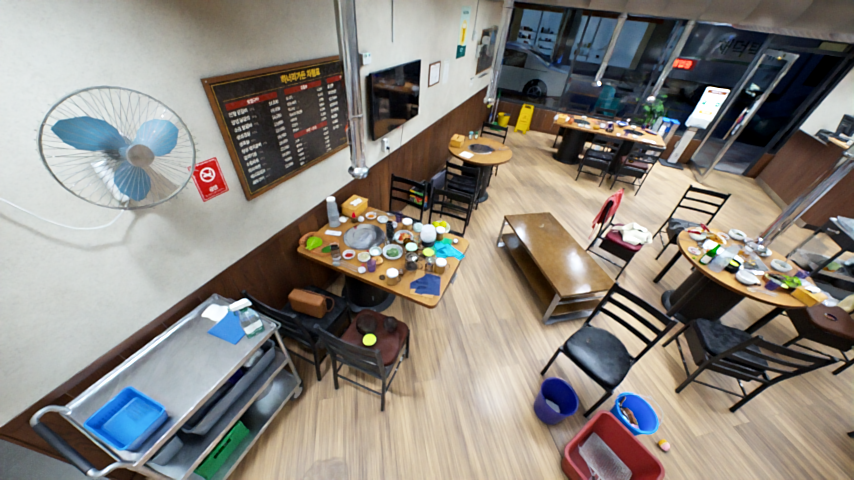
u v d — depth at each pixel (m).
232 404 1.606
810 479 2.010
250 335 1.537
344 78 1.652
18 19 0.873
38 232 1.045
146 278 1.410
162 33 1.180
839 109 4.947
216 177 1.564
